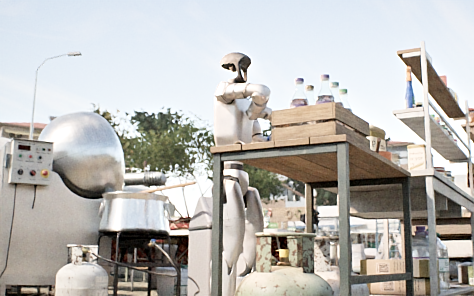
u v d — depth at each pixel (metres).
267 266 2.087
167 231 4.595
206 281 4.111
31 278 4.514
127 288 8.164
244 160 2.314
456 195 3.319
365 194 3.336
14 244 4.493
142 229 4.415
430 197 2.706
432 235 2.673
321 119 2.007
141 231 4.409
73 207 4.763
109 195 4.534
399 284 2.802
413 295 2.598
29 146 4.532
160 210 4.572
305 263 2.091
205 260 4.155
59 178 4.745
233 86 2.522
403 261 2.803
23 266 4.499
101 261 4.804
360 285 2.386
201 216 4.290
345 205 1.897
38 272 4.547
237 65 2.686
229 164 2.618
